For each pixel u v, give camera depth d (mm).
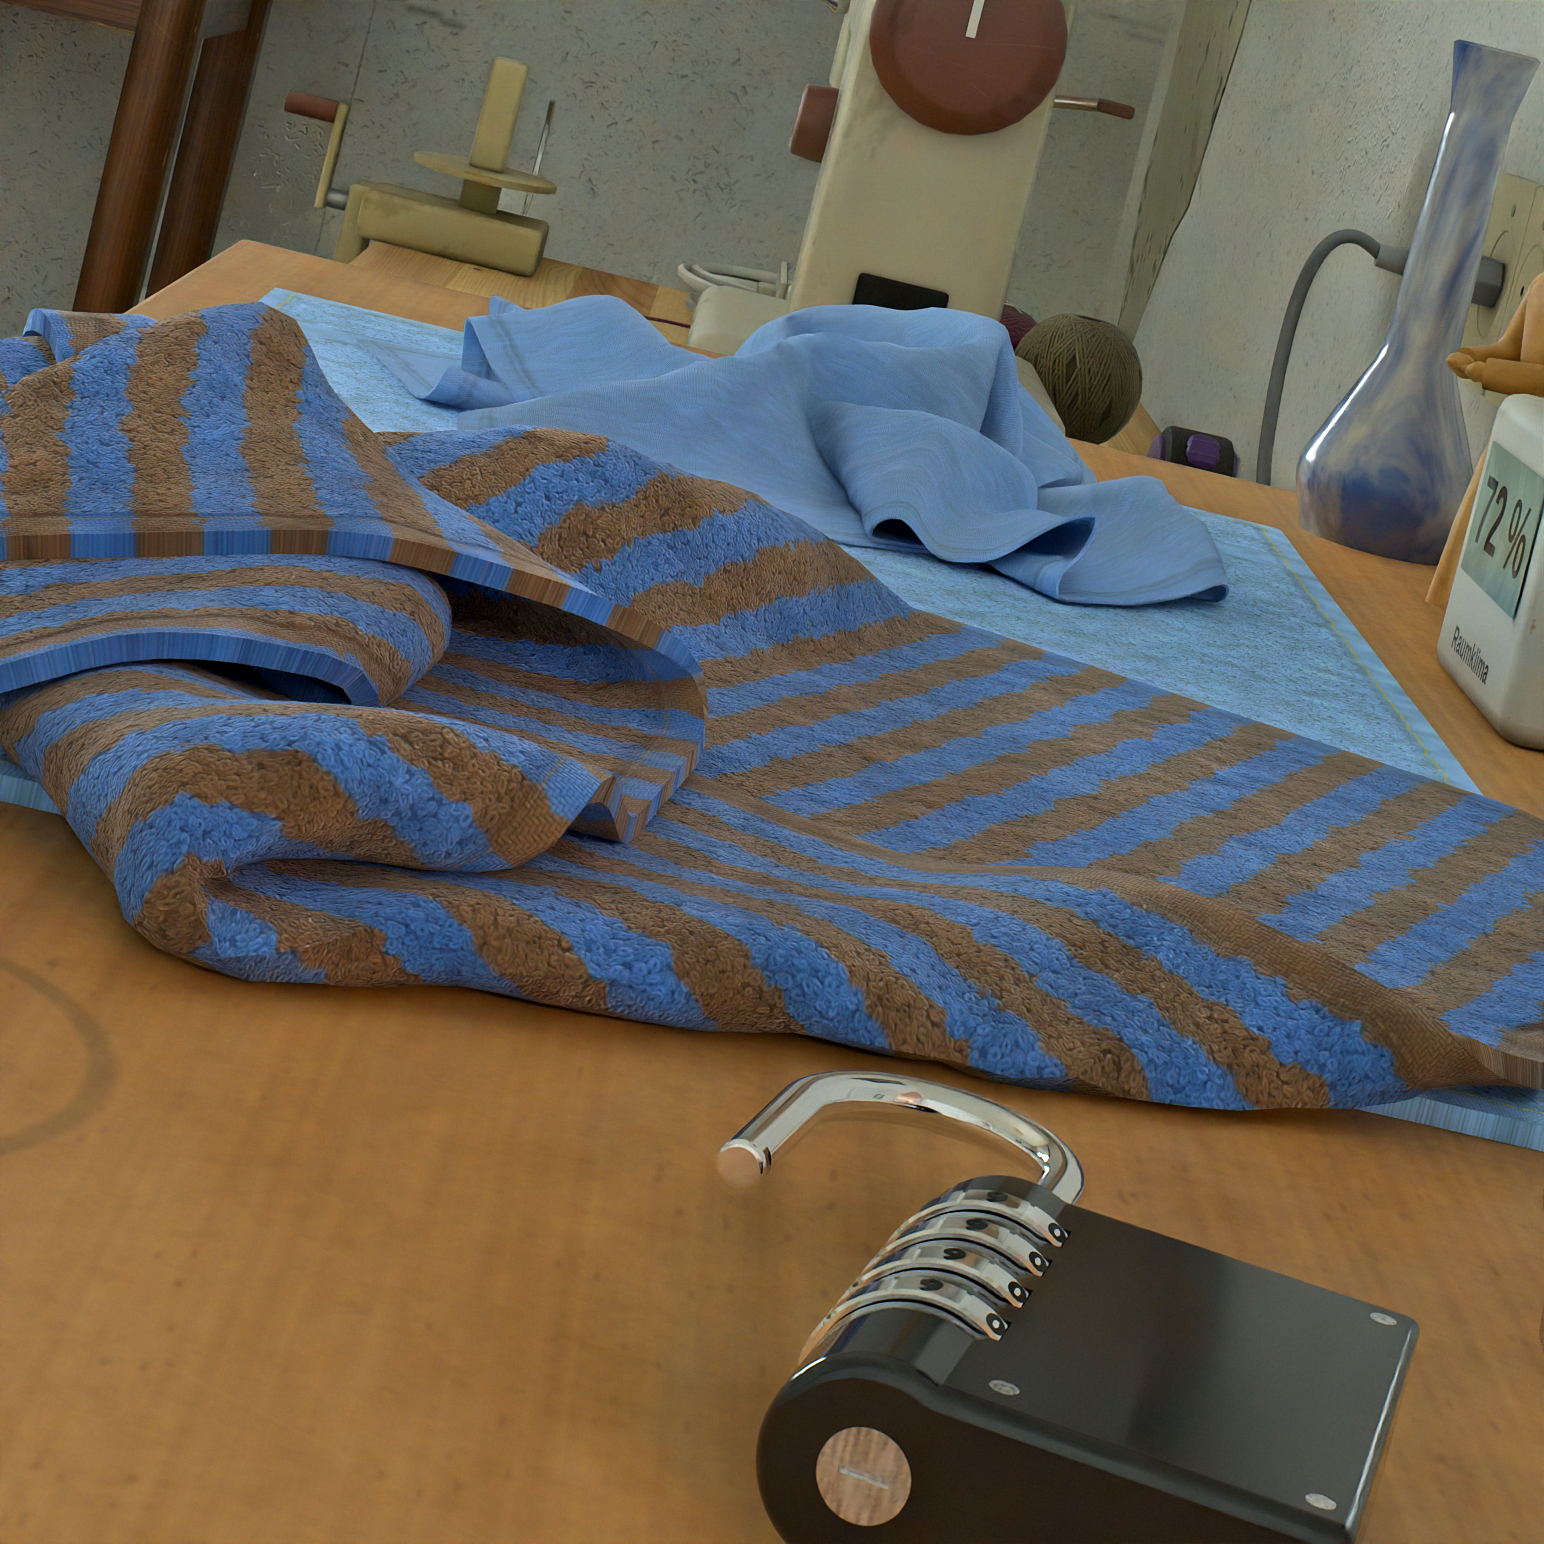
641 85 2885
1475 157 1102
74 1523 310
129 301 2455
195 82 2754
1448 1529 381
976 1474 327
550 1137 430
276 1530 317
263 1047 436
